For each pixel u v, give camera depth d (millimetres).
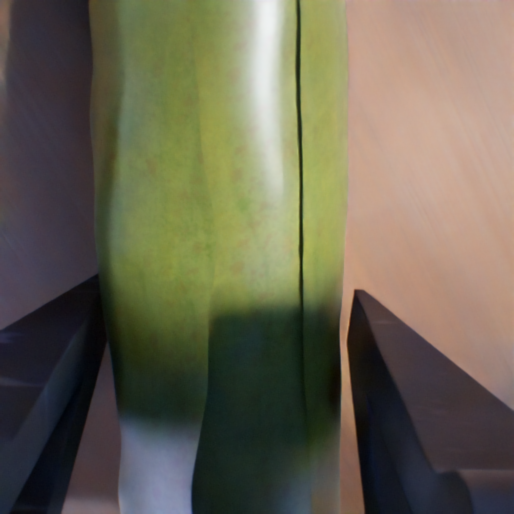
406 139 201
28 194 209
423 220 208
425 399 173
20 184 208
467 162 203
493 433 166
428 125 200
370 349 193
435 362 184
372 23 192
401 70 196
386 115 199
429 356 186
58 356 177
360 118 200
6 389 166
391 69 196
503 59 194
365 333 197
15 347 178
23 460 162
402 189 206
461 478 143
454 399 174
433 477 155
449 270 213
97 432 233
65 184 208
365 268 213
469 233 209
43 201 210
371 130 201
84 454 235
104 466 237
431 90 197
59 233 212
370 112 199
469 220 208
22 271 216
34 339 181
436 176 204
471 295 215
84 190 208
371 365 192
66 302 193
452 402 173
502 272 213
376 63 195
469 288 214
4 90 200
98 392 228
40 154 205
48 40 196
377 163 204
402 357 185
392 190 206
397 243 211
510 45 193
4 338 180
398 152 203
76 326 186
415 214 208
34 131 203
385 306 217
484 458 160
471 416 170
